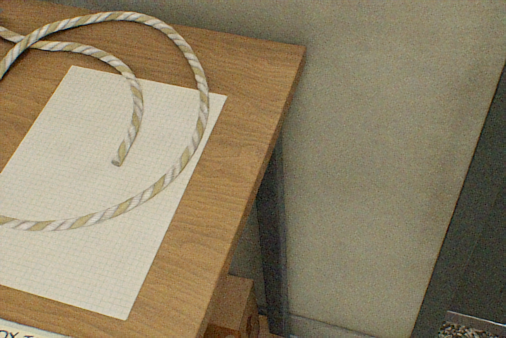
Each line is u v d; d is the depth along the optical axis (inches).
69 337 19.02
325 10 24.87
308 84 28.39
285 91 24.51
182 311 19.48
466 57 24.57
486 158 28.38
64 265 20.63
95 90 25.10
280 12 25.64
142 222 21.41
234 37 26.43
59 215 21.77
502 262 42.08
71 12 27.98
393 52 25.48
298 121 30.59
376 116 28.67
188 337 18.99
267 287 39.37
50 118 24.38
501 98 25.42
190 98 24.56
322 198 35.08
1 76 25.46
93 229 21.36
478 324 49.46
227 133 23.47
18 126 24.27
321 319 47.62
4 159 23.37
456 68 25.14
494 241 40.53
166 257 20.61
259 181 22.79
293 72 25.07
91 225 21.46
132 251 20.78
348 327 47.27
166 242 20.93
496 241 40.46
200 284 19.98
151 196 21.76
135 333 19.16
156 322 19.33
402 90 26.94
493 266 42.77
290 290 45.37
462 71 25.16
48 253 20.92
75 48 26.20
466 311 48.64
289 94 24.61
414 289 39.84
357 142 30.47
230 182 22.18
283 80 24.85
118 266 20.49
